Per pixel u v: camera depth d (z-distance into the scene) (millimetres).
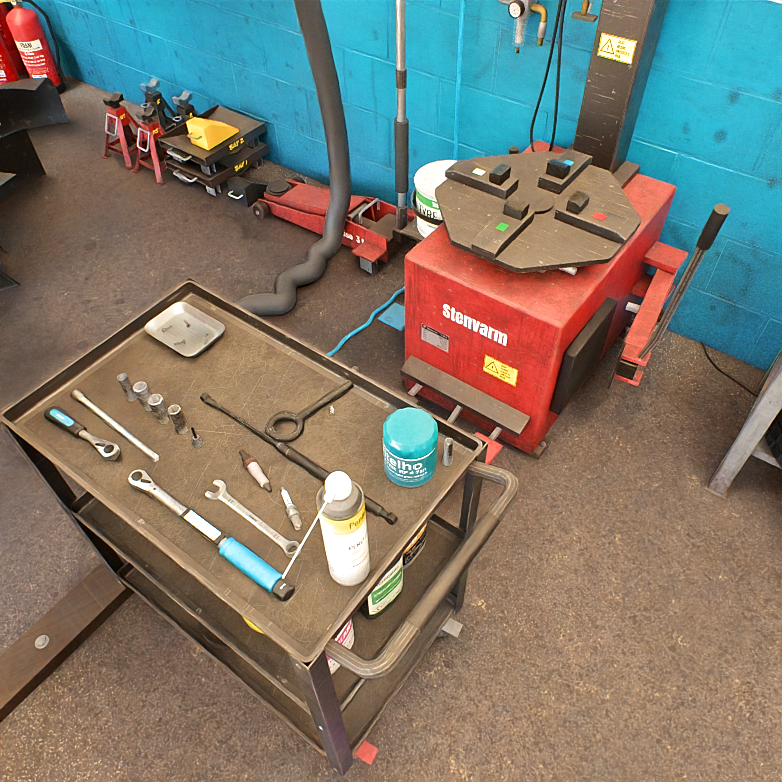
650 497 2075
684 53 1913
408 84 2556
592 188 1913
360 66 2641
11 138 3118
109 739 1657
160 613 1688
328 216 2691
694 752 1617
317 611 1034
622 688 1715
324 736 1260
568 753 1620
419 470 1139
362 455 1221
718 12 1801
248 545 1108
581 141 2075
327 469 1203
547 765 1605
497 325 1854
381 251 2707
